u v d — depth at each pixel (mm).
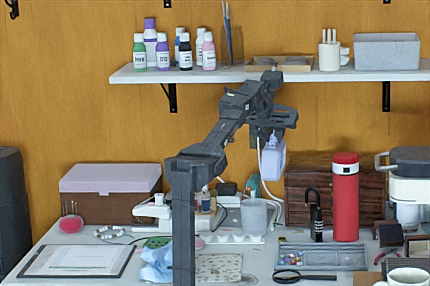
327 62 2296
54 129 2631
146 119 2588
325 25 2454
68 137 2633
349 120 2515
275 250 2225
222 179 2607
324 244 2228
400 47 2350
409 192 1743
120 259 2188
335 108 2511
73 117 2614
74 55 2565
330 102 2508
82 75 2577
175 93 2552
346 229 2247
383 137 2516
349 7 2433
